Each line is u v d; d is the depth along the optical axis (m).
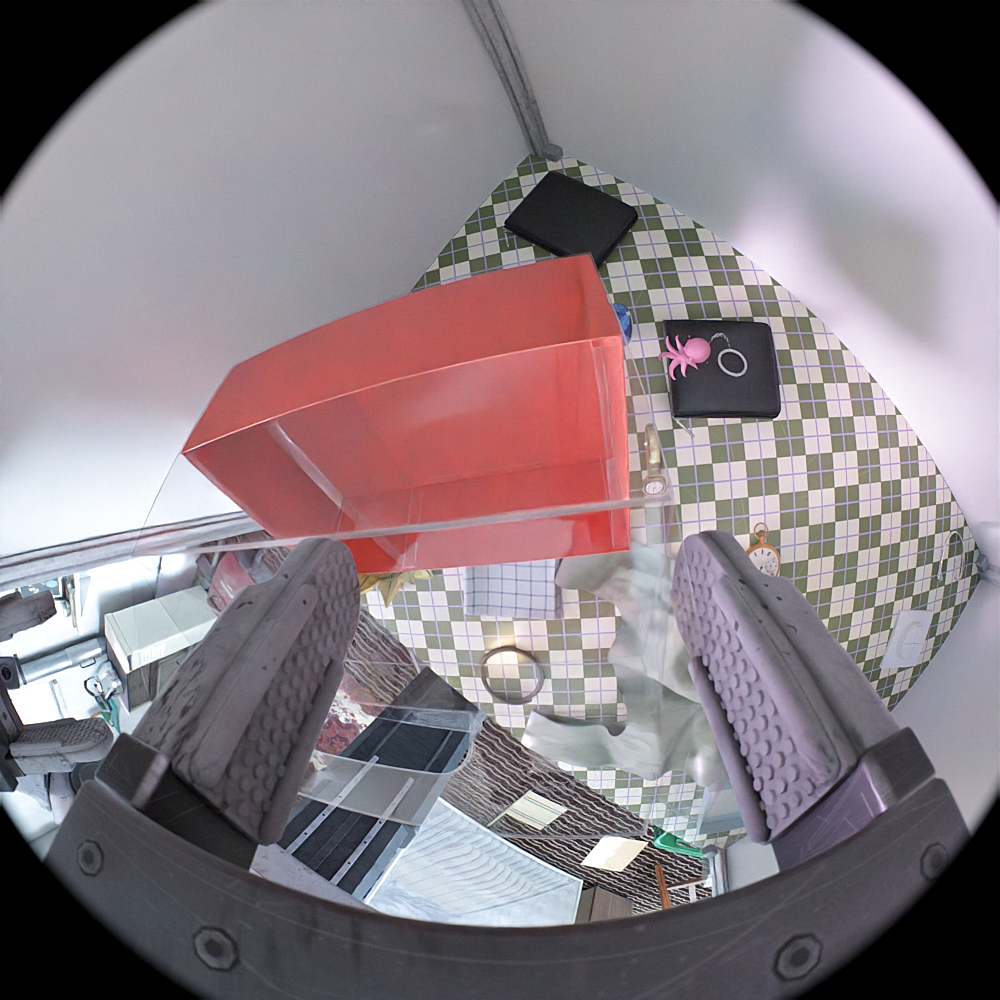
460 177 0.337
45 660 0.863
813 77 0.073
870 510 0.316
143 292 0.171
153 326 0.197
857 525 0.323
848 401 0.313
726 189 0.250
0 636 0.059
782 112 0.121
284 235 0.243
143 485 0.273
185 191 0.144
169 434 0.274
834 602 0.337
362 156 0.234
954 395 0.182
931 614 0.282
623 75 0.180
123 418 0.217
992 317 0.088
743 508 0.363
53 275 0.096
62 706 1.046
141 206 0.124
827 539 0.336
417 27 0.141
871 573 0.319
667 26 0.103
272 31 0.082
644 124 0.233
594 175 0.359
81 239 0.100
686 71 0.140
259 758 0.050
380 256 0.351
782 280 0.311
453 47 0.177
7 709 0.063
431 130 0.256
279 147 0.173
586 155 0.341
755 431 0.351
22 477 0.138
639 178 0.327
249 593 0.070
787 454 0.343
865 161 0.103
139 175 0.105
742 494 0.362
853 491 0.321
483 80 0.231
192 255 0.187
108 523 0.249
